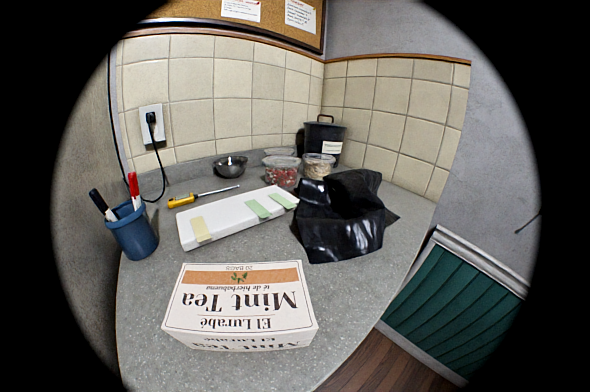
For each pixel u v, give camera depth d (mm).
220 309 112
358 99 585
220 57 371
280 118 644
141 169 384
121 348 84
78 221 111
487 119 249
